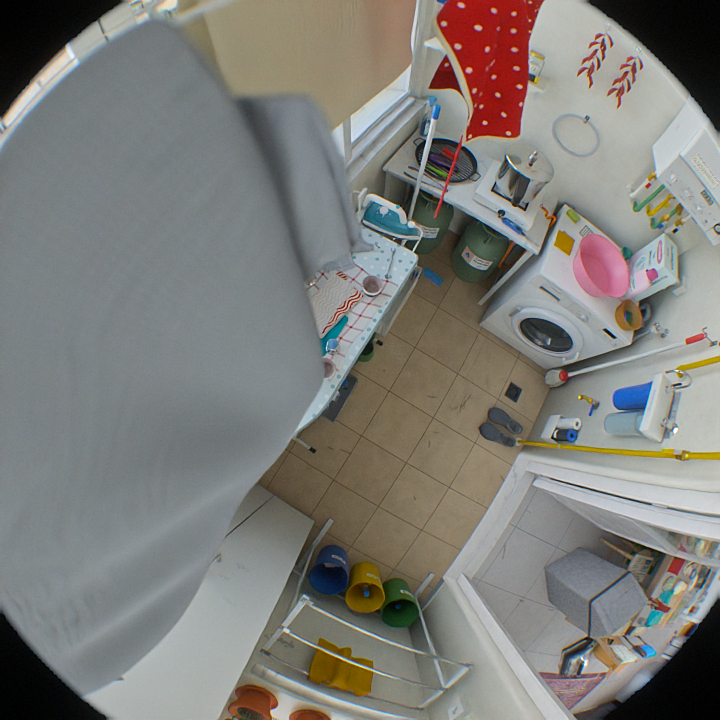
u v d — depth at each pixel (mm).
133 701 199
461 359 1993
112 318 68
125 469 95
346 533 1818
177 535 212
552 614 1634
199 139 63
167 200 65
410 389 1966
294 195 135
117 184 51
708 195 450
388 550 1792
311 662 962
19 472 50
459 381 1969
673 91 279
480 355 1995
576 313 1255
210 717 282
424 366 1989
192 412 138
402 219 1111
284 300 157
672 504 644
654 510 779
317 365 280
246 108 81
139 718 155
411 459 1892
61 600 73
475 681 803
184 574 249
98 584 112
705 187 442
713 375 605
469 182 1332
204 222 81
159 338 91
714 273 671
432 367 1987
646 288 981
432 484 1862
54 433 61
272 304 147
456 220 2021
